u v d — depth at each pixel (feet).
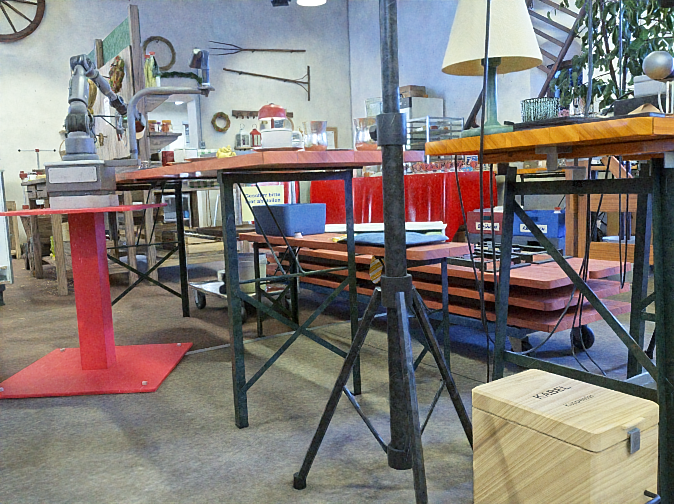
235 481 4.606
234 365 5.573
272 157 4.485
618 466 3.300
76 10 24.472
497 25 3.822
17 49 23.348
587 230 5.568
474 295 7.294
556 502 3.420
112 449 5.275
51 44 24.029
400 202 3.828
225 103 28.373
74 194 7.191
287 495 4.364
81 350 7.528
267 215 8.486
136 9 13.827
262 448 5.173
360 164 5.525
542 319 6.714
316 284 10.466
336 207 20.242
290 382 6.894
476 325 7.324
